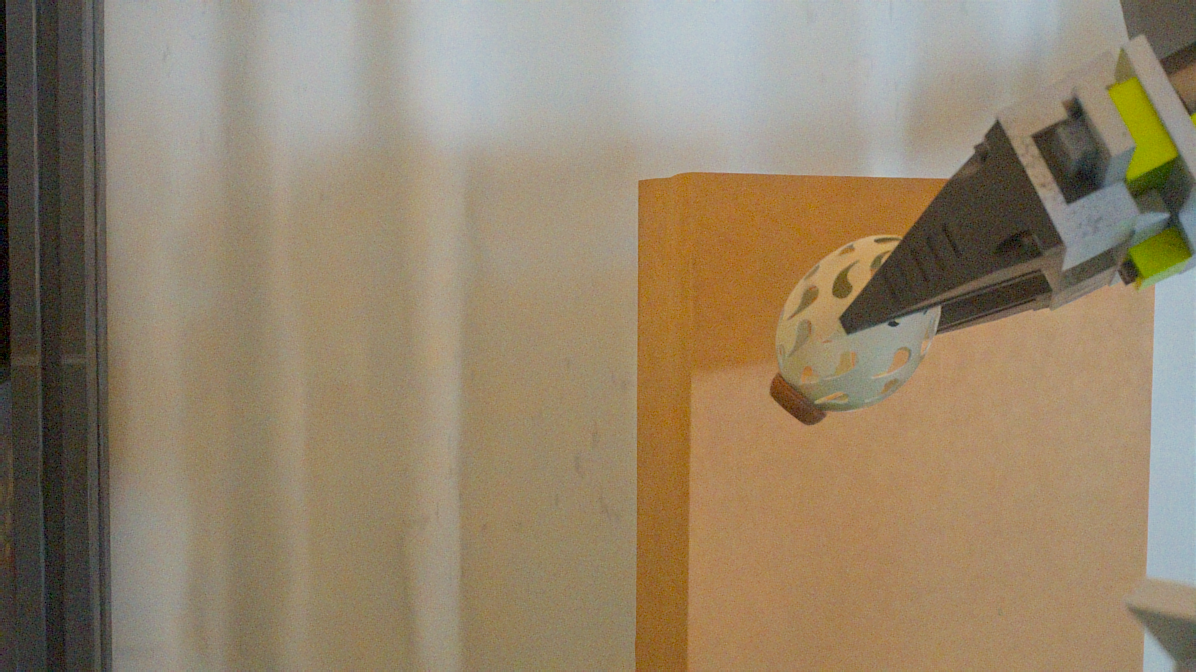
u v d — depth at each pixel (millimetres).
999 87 898
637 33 878
